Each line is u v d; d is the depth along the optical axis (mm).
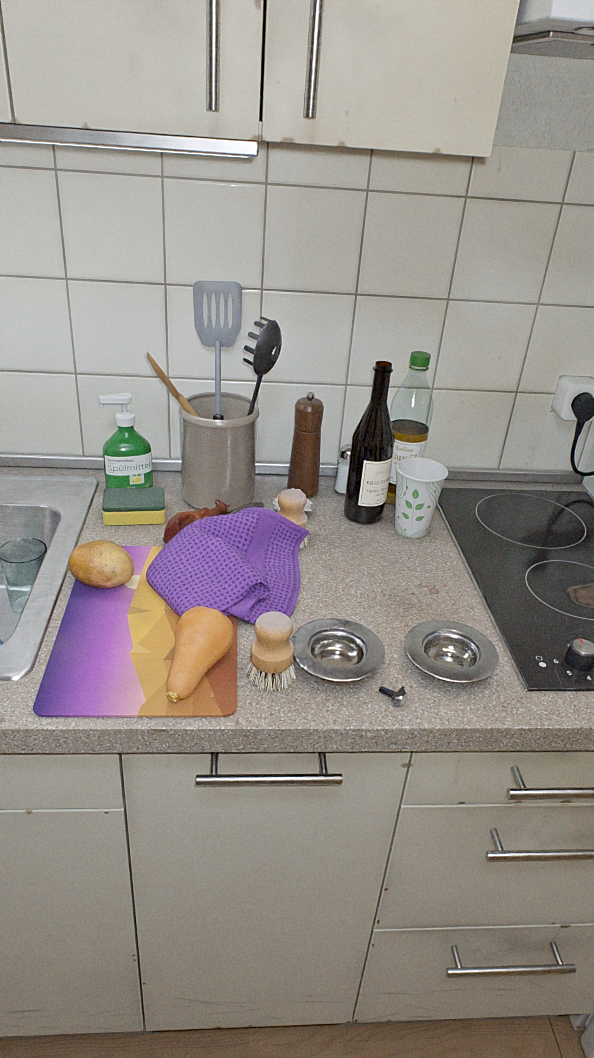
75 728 758
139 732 766
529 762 894
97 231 1065
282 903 1023
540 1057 1336
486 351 1202
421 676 862
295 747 794
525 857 927
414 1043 1342
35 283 1098
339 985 1155
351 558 1072
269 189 1050
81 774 853
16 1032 1168
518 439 1294
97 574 926
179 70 696
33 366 1166
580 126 1040
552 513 1224
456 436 1282
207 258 1095
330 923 1058
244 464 1131
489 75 715
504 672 878
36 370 1170
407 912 1056
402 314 1160
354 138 737
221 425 1074
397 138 739
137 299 1121
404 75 711
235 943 1070
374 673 861
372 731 789
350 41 693
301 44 692
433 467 1128
